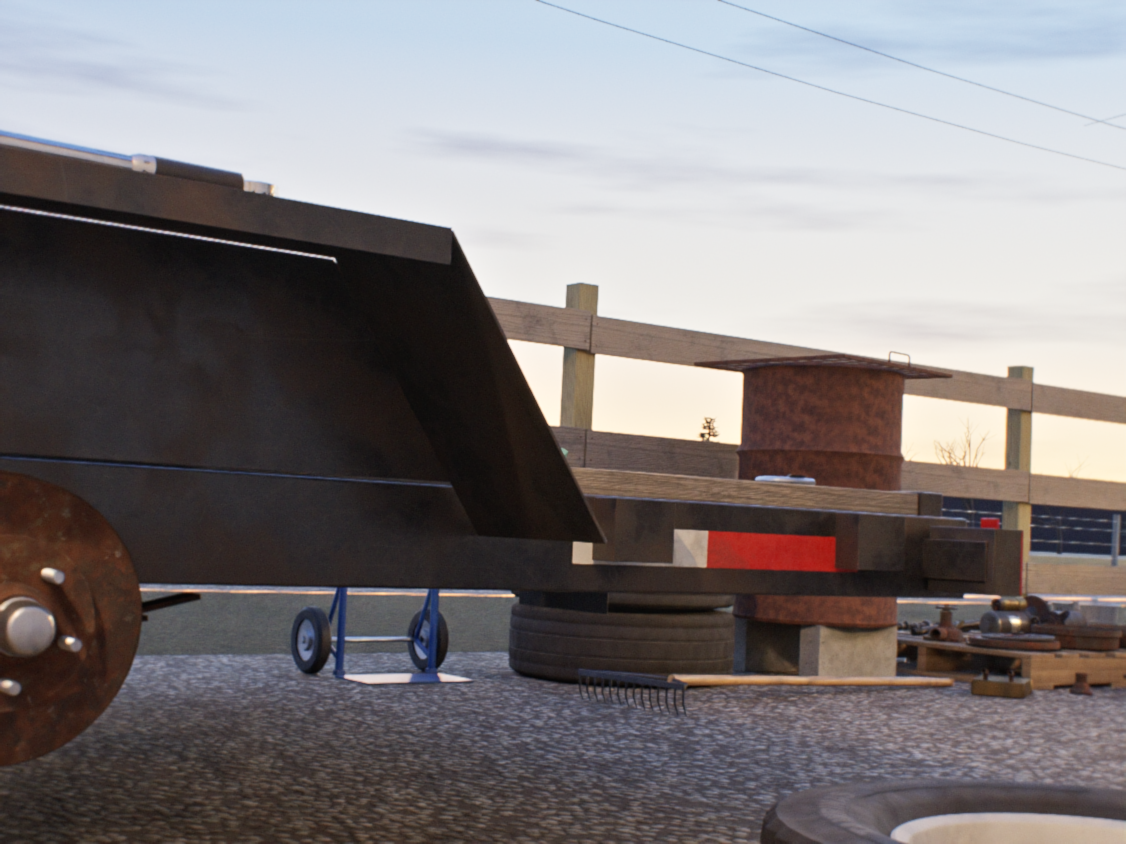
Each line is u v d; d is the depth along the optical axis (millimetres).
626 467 5481
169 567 1685
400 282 1729
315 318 1793
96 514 1533
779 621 5189
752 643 5427
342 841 2278
